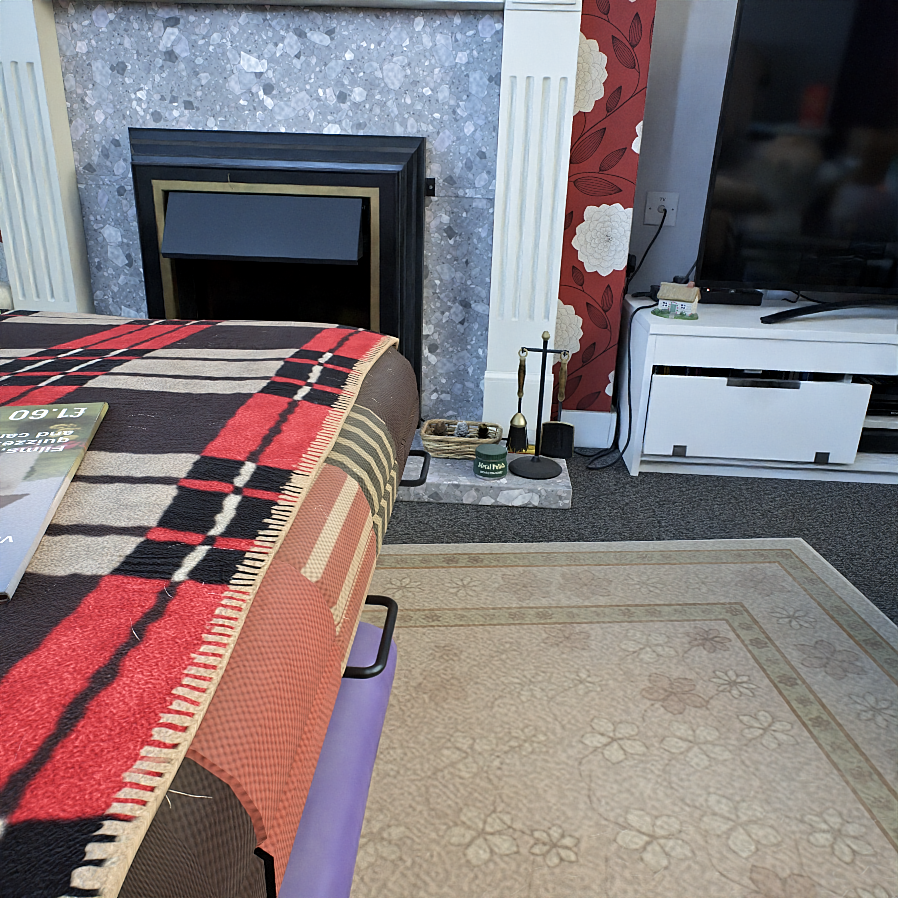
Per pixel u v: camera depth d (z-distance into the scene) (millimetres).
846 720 983
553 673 1055
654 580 1302
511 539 1442
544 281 1701
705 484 1725
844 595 1275
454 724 953
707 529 1509
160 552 394
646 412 1787
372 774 871
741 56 1585
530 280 1709
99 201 1768
